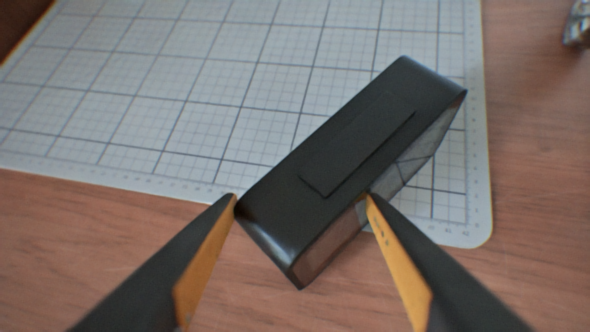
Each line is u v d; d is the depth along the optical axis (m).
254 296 0.195
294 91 0.263
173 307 0.081
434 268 0.088
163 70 0.293
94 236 0.226
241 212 0.144
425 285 0.082
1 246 0.231
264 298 0.193
